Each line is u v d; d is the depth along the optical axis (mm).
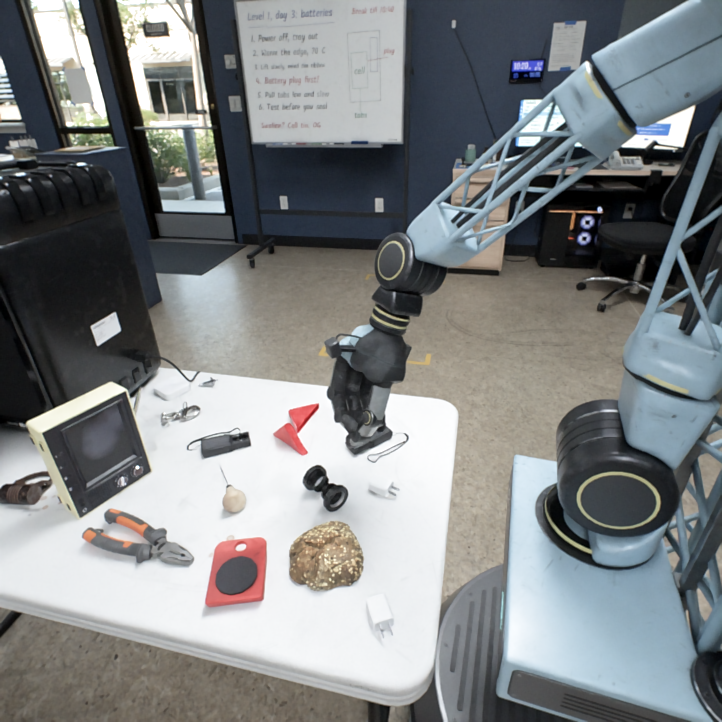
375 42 3163
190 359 2582
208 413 1072
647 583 588
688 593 572
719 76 401
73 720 1085
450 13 3385
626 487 553
